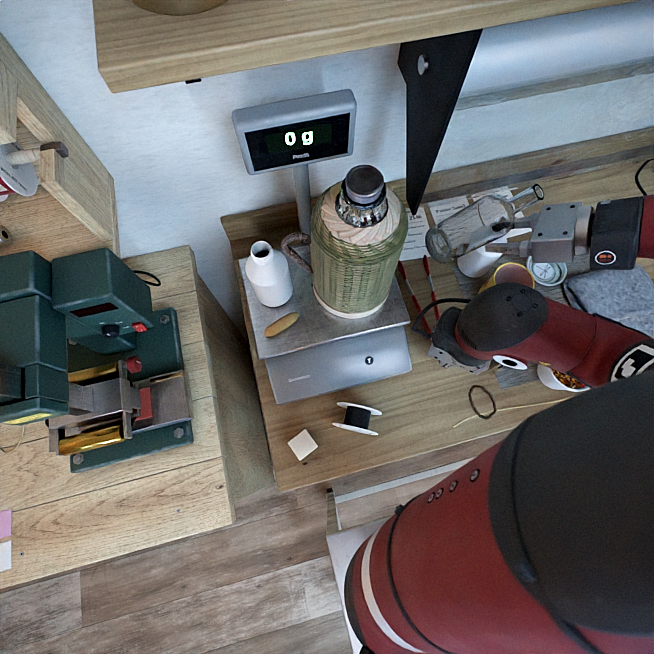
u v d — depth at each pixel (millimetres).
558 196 986
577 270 915
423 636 252
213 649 1406
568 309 472
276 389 762
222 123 646
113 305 589
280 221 911
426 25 356
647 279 874
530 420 186
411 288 898
